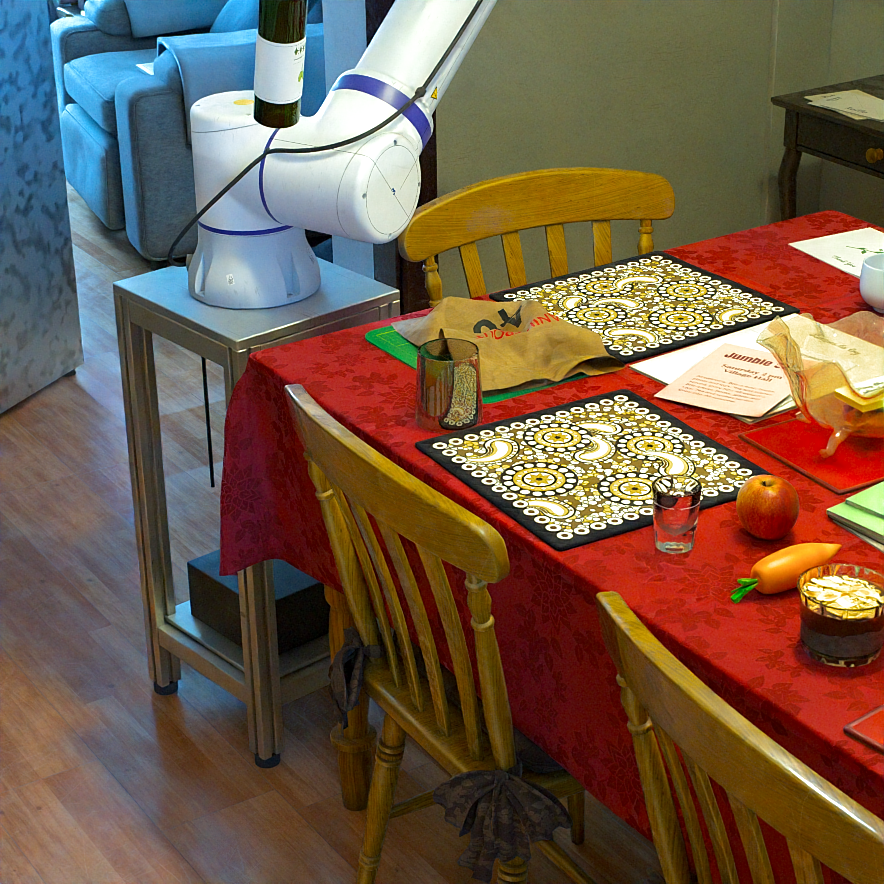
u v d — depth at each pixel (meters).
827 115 4.010
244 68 4.921
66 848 2.860
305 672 3.034
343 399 2.488
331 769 3.034
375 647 2.467
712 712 1.633
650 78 4.334
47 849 2.858
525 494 2.224
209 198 2.802
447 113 4.065
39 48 4.144
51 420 4.263
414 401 2.479
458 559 2.040
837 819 1.535
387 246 4.134
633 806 2.072
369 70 2.734
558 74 4.189
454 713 2.374
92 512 3.854
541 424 2.400
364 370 2.575
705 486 2.236
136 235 5.060
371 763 2.911
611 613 1.814
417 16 2.779
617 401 2.459
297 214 2.727
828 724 1.792
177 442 4.149
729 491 2.222
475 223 2.988
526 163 4.226
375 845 2.601
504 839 2.207
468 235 2.984
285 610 3.038
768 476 2.117
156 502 3.095
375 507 2.130
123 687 3.261
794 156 4.165
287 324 2.777
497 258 4.274
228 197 2.784
